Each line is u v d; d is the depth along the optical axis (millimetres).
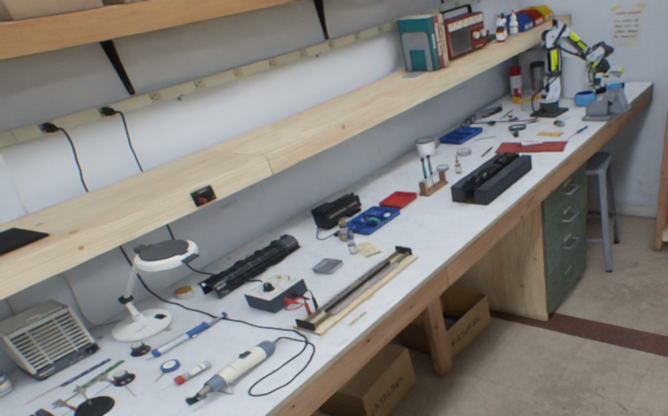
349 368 1485
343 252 1910
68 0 1304
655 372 2445
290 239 1945
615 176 3634
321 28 2157
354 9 2274
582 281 3122
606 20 3140
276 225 2171
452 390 2503
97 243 1351
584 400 2354
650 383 2393
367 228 2047
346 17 2248
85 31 1293
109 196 1534
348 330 1508
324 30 2164
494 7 3112
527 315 2888
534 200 2237
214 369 1440
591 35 3221
